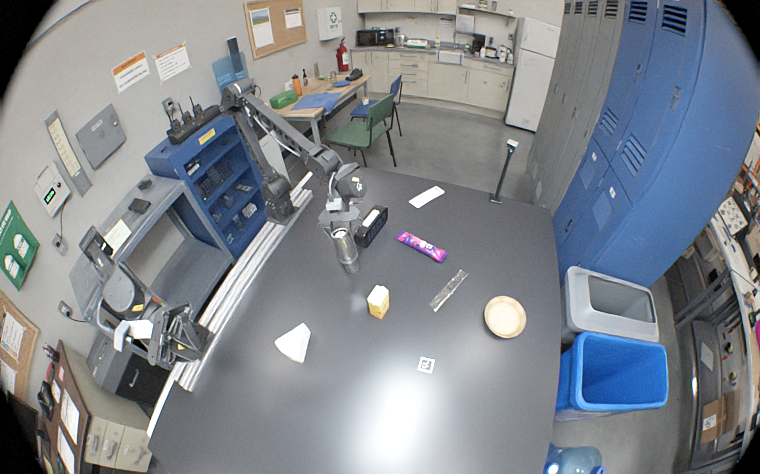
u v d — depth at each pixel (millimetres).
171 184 1061
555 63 1536
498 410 591
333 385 659
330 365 698
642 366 663
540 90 2679
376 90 3696
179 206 1432
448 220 1058
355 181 656
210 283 1422
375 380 670
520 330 724
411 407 618
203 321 731
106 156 810
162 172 1183
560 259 1232
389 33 3157
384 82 3550
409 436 564
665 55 305
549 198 1587
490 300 821
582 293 799
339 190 674
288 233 1030
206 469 434
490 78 2971
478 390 636
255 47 1705
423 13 2925
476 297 831
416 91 3517
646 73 451
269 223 1016
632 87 570
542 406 578
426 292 850
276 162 2120
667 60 305
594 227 913
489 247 964
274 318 791
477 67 2917
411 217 1072
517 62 2581
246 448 511
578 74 1105
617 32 558
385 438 562
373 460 521
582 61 1018
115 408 641
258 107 623
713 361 709
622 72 618
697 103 252
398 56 3153
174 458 423
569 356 717
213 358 683
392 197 1154
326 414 604
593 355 755
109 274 279
